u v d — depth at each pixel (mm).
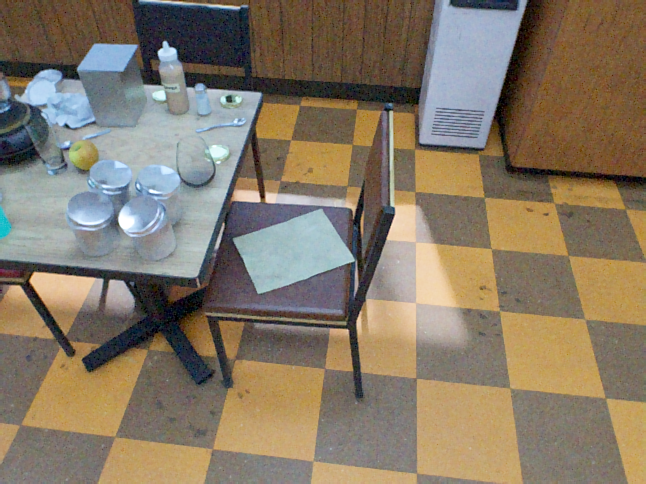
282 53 2710
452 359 1797
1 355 1794
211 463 1557
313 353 1810
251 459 1566
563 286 2012
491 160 2523
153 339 1842
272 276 1437
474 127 2468
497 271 2060
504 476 1537
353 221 1653
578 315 1922
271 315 1388
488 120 2433
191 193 1253
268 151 2557
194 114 1473
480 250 2134
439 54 2226
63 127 1428
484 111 2400
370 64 2699
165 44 1348
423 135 2535
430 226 2223
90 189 1123
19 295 1966
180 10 1761
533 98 2117
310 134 2652
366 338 1851
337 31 2590
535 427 1638
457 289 1999
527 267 2075
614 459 1572
